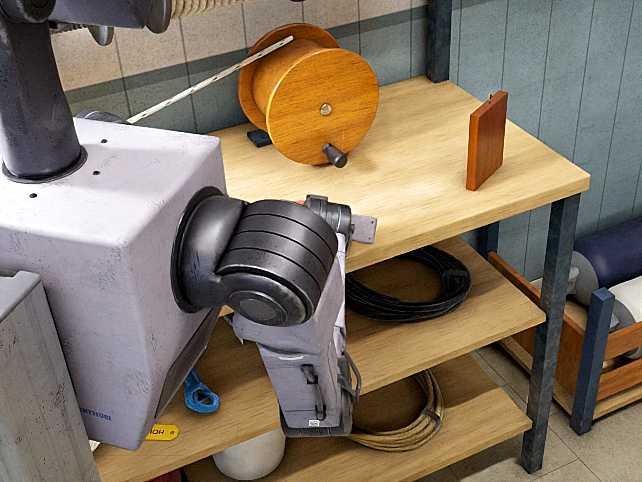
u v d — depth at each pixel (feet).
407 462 6.694
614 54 7.786
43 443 2.635
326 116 5.609
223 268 2.639
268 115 5.415
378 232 5.217
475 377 7.390
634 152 8.590
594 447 7.492
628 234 8.469
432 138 6.101
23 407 2.511
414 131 6.194
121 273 2.456
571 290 8.468
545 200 5.541
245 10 5.998
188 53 5.972
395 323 6.325
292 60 5.529
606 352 7.146
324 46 5.896
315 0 6.197
